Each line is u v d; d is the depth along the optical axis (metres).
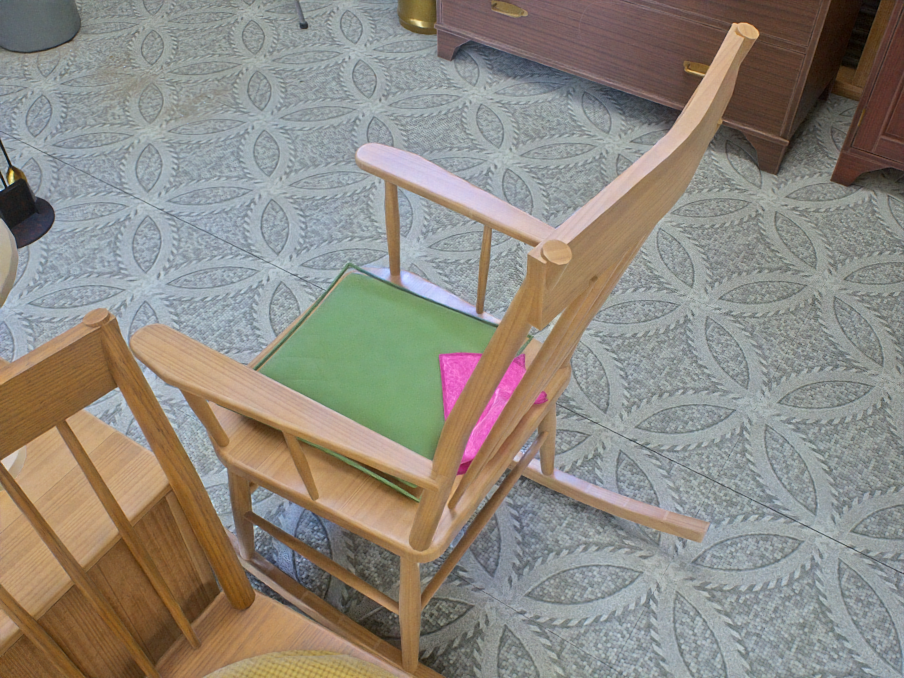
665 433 1.933
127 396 0.939
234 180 2.513
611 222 0.815
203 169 2.546
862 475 1.861
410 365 1.410
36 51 2.966
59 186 2.496
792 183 2.500
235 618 1.179
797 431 1.936
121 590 1.084
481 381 0.920
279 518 1.796
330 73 2.875
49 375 0.865
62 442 1.108
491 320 1.589
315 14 3.123
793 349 2.092
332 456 1.397
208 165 2.558
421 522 1.217
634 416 1.963
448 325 1.465
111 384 0.933
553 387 1.488
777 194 2.468
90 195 2.470
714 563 1.729
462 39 2.836
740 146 2.613
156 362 1.221
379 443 1.131
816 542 1.758
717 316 2.162
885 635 1.633
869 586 1.697
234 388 1.190
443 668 1.594
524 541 1.761
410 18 3.011
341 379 1.387
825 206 2.434
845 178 2.476
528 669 1.592
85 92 2.805
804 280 2.244
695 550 1.747
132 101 2.772
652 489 1.840
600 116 2.715
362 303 1.494
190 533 1.158
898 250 2.317
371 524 1.317
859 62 2.691
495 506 1.573
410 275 1.665
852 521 1.789
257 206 2.438
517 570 1.720
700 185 2.494
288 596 1.649
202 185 2.498
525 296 0.799
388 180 1.504
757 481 1.852
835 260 2.292
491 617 1.657
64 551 0.954
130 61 2.924
